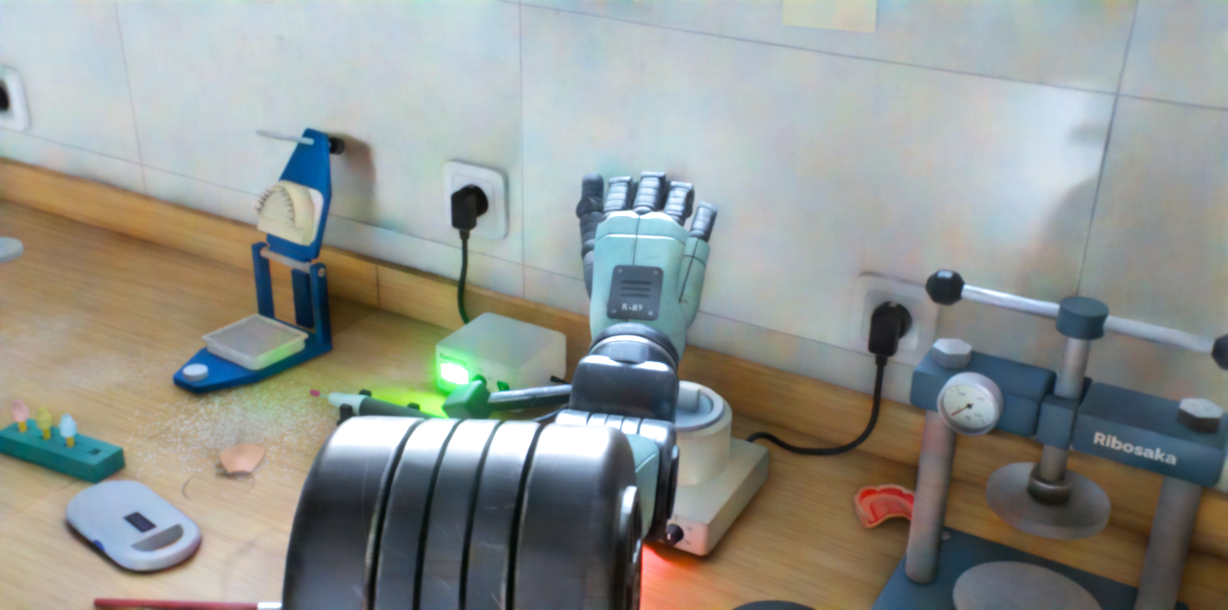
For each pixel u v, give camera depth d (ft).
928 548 3.634
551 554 1.226
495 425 1.367
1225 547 3.969
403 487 1.273
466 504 1.255
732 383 4.630
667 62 4.362
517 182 4.860
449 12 4.728
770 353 4.583
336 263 5.395
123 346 5.033
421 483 1.275
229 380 4.726
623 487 1.329
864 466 4.384
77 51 5.778
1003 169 3.935
